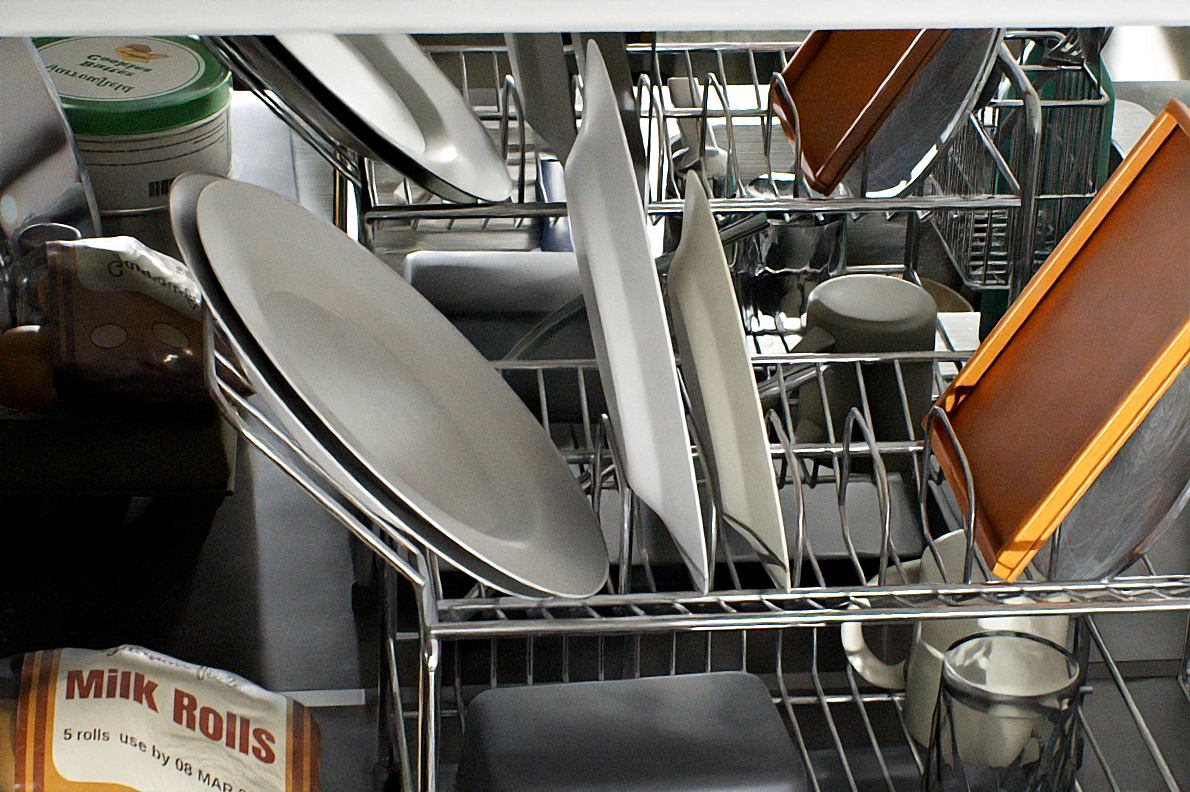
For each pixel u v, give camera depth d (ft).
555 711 4.785
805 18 3.158
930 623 5.035
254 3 3.078
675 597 4.514
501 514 4.636
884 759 5.369
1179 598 4.423
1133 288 4.649
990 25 3.216
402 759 4.871
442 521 4.286
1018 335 4.882
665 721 4.771
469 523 4.505
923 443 4.954
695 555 4.404
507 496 4.690
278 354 4.277
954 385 4.917
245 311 4.288
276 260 4.622
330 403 4.429
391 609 5.158
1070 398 4.652
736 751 4.706
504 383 4.932
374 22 3.105
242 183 4.665
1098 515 4.748
